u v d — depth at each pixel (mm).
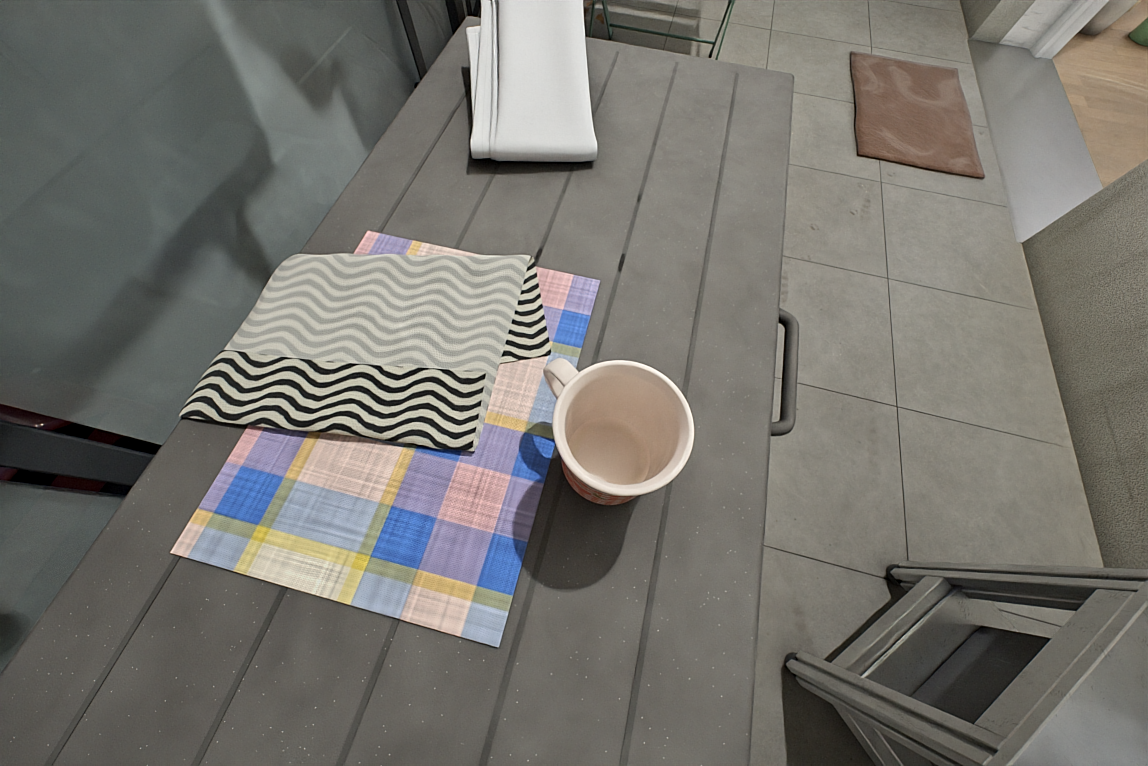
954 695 540
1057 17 1473
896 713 476
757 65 1476
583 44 433
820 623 748
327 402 304
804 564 789
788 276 1080
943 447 895
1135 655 396
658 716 237
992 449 896
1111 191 956
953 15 1660
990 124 1367
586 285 362
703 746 232
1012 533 823
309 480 285
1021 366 985
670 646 252
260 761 224
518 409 312
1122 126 1386
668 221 398
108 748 225
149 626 249
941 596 646
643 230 393
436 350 328
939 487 858
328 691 238
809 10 1645
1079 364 932
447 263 356
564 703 239
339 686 239
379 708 235
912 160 1270
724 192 417
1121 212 925
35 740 225
